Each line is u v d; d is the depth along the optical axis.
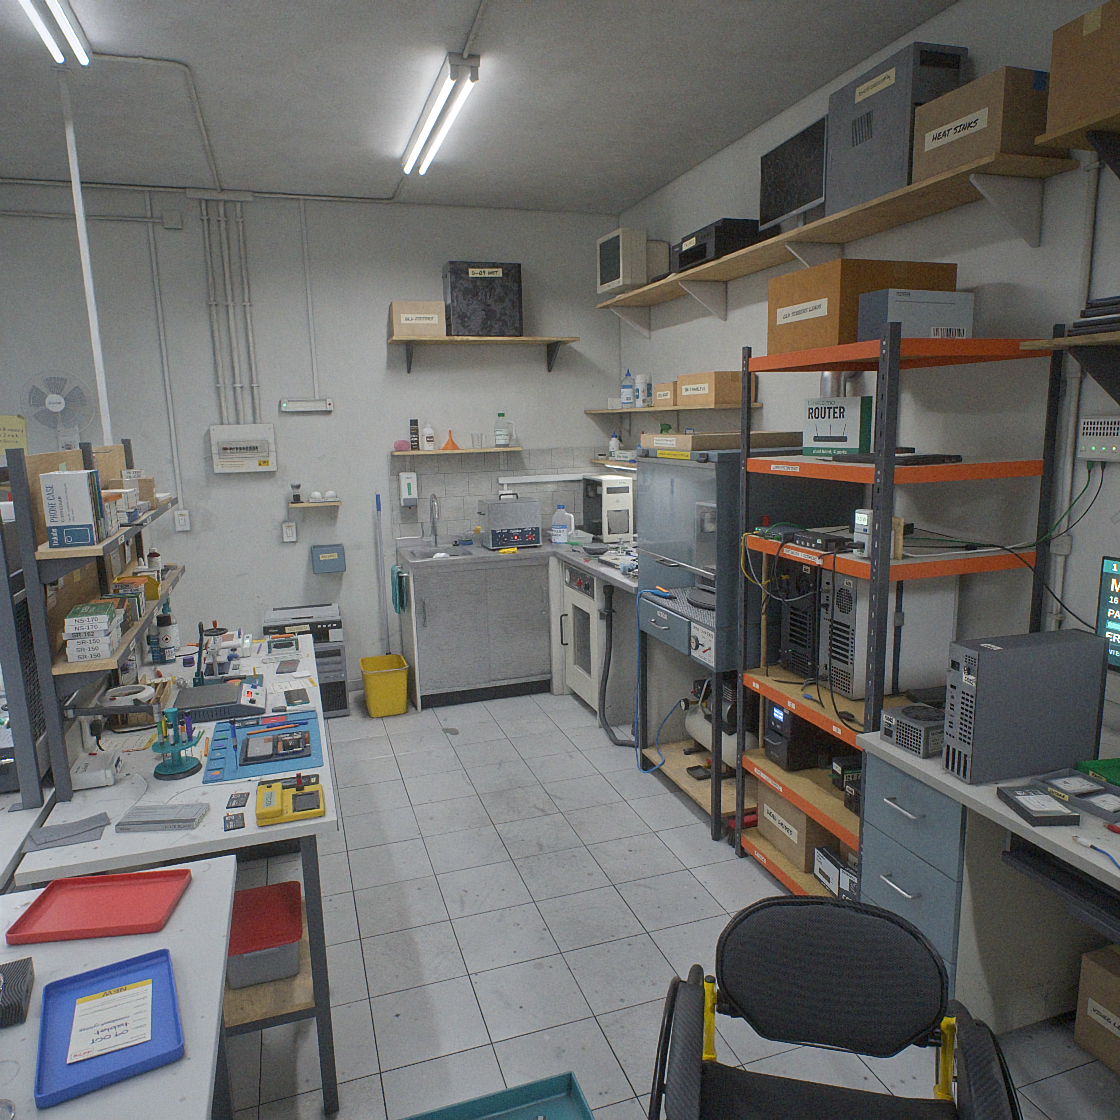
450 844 3.306
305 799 1.950
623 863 3.132
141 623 2.387
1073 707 2.008
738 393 3.864
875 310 2.288
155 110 3.348
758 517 3.097
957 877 2.025
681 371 4.630
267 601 4.983
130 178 4.247
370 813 3.586
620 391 5.476
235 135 3.660
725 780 3.560
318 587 5.065
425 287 4.974
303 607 4.931
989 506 2.668
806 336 2.617
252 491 4.854
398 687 4.743
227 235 4.593
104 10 2.539
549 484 5.416
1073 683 1.995
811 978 1.483
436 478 5.174
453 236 4.976
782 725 2.924
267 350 4.754
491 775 3.937
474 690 4.957
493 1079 2.123
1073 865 1.674
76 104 3.265
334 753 4.249
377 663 5.032
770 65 3.069
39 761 2.003
